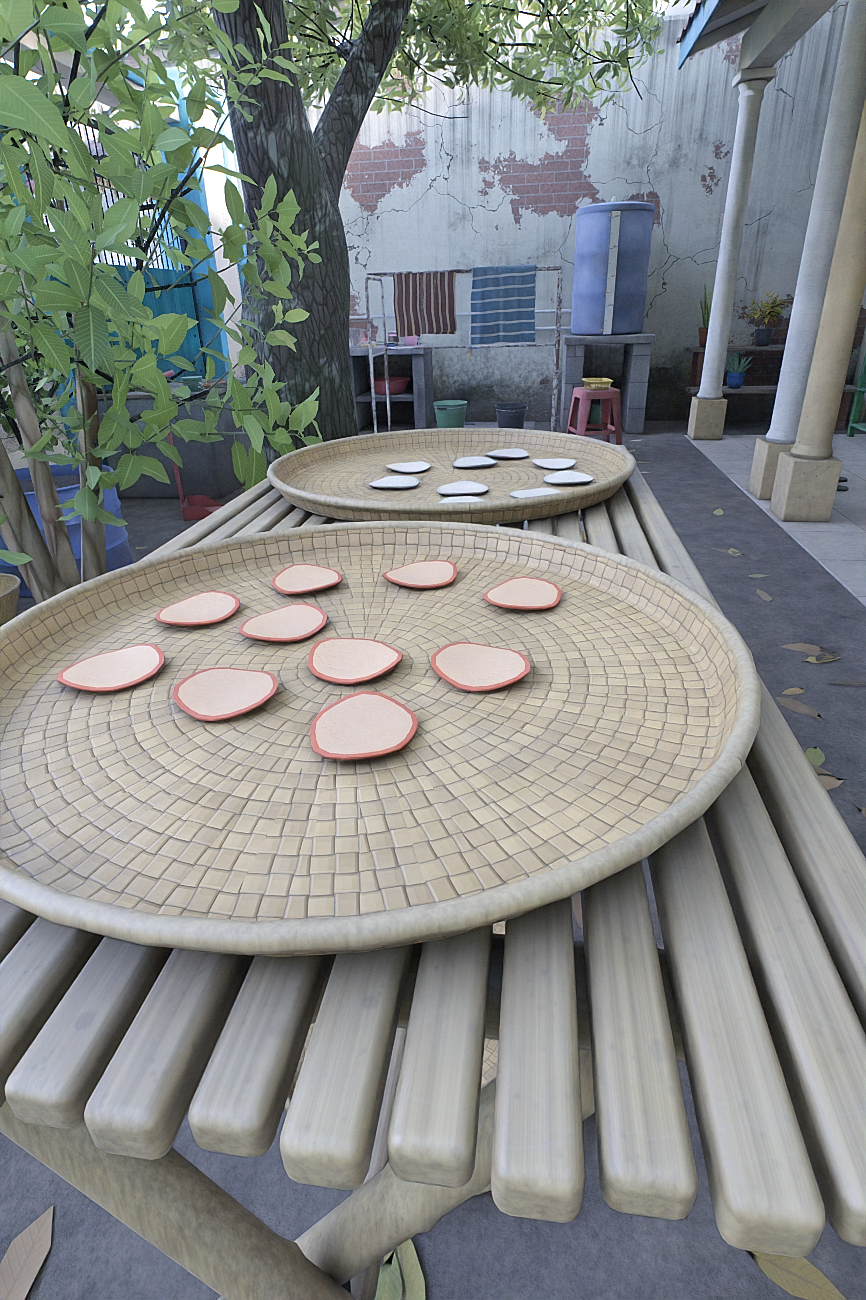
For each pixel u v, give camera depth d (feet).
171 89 5.090
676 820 0.933
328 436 10.357
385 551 2.262
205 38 11.559
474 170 18.271
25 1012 0.829
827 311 9.808
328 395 10.153
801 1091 0.739
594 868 0.859
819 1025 0.784
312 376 9.942
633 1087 0.729
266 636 1.666
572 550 2.013
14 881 0.864
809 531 10.473
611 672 1.502
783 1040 0.794
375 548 2.263
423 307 13.439
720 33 14.740
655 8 16.320
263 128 8.729
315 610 1.796
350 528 2.252
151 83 5.056
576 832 1.055
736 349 18.487
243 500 3.020
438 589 1.971
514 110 17.571
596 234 16.835
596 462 3.410
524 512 2.525
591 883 0.860
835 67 16.304
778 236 17.956
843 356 9.916
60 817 1.123
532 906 0.830
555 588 1.895
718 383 16.857
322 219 9.621
